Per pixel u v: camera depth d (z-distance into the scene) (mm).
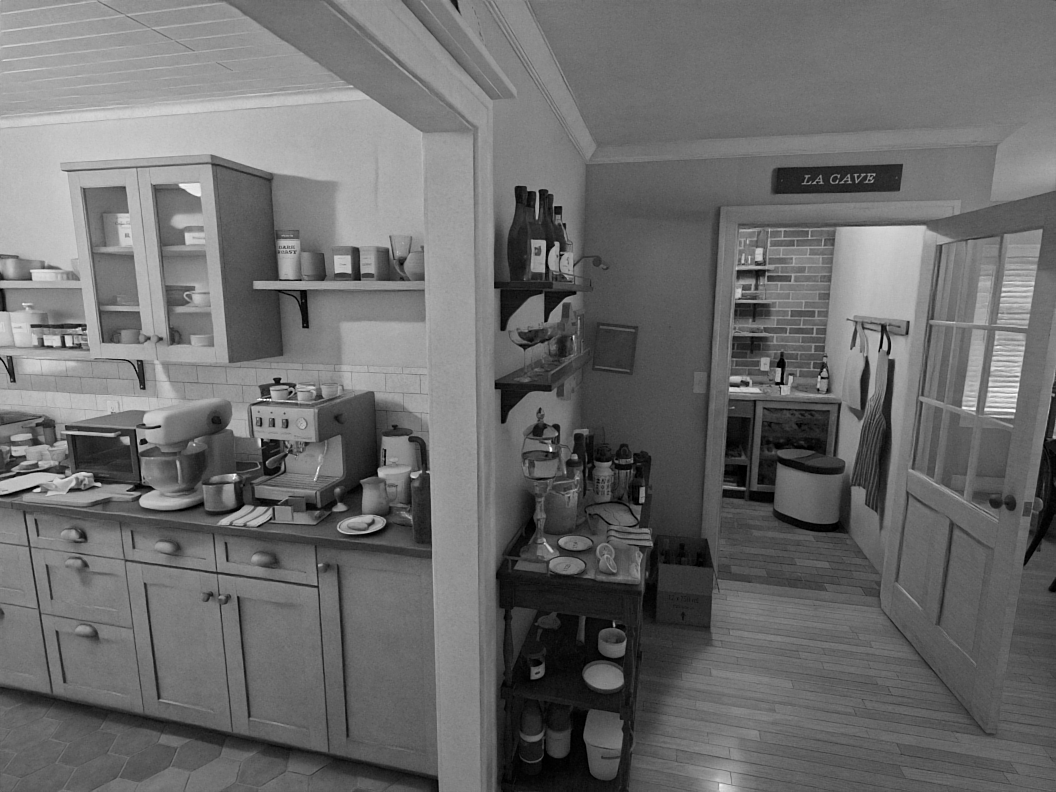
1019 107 2302
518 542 1846
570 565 1678
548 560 1686
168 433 1920
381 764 1992
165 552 1958
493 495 1558
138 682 2081
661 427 3157
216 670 1983
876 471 3438
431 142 1360
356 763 2012
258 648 1934
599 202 3035
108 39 1744
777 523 4184
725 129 2631
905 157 2682
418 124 1293
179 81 2084
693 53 1814
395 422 2336
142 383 2592
